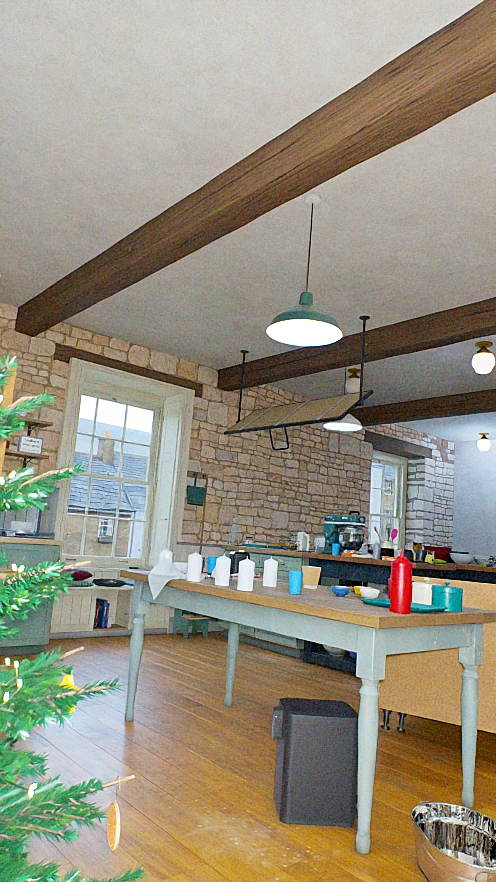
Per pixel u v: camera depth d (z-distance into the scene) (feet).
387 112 7.719
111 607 19.929
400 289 14.589
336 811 7.329
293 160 9.037
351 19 7.236
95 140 9.882
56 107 9.172
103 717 10.782
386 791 8.481
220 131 9.420
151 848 6.455
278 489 24.480
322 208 11.347
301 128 8.994
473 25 6.884
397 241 12.338
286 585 10.534
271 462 24.330
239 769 8.859
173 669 15.022
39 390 18.184
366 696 6.944
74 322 18.826
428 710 10.074
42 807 2.528
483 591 10.426
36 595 2.403
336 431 27.110
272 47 7.738
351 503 27.440
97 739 9.640
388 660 10.714
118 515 20.892
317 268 13.828
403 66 7.617
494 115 8.617
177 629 20.120
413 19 7.169
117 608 19.971
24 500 2.491
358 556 16.299
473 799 8.198
